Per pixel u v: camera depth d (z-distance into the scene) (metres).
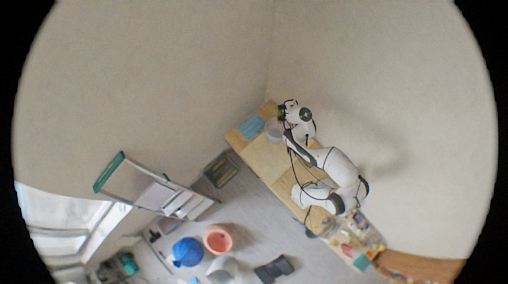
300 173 1.207
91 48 0.204
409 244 0.755
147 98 0.572
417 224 0.609
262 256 1.613
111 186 0.692
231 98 1.134
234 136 1.305
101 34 0.204
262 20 0.679
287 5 0.575
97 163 0.504
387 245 1.198
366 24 0.367
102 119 0.419
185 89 0.727
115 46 0.283
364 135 0.804
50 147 0.184
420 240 0.580
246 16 0.593
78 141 0.340
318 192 0.733
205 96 0.896
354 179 0.468
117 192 0.780
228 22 0.564
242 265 1.560
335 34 0.527
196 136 1.170
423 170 0.474
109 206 0.915
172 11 0.348
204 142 1.351
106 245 1.007
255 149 1.269
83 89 0.264
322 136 1.211
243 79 1.048
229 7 0.490
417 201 0.575
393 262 0.892
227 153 2.052
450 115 0.221
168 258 1.430
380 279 1.255
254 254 1.622
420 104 0.364
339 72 0.676
